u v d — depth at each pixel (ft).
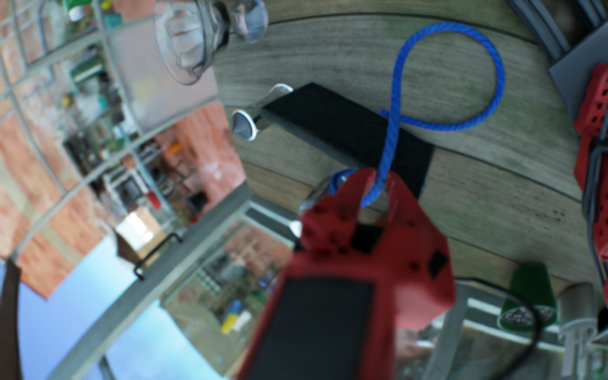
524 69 0.328
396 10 0.457
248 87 1.002
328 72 0.721
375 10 0.490
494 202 0.599
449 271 0.220
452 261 0.882
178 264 1.359
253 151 1.322
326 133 0.586
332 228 0.243
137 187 13.985
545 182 0.425
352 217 0.260
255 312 16.614
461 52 0.425
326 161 1.009
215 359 13.504
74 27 5.802
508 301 0.539
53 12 4.260
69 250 9.964
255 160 1.372
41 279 7.378
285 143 1.101
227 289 18.893
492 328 0.862
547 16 0.176
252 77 0.944
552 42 0.203
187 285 19.250
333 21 0.583
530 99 0.357
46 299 7.534
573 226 0.380
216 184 9.920
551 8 0.172
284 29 0.694
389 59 0.569
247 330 15.484
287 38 0.715
